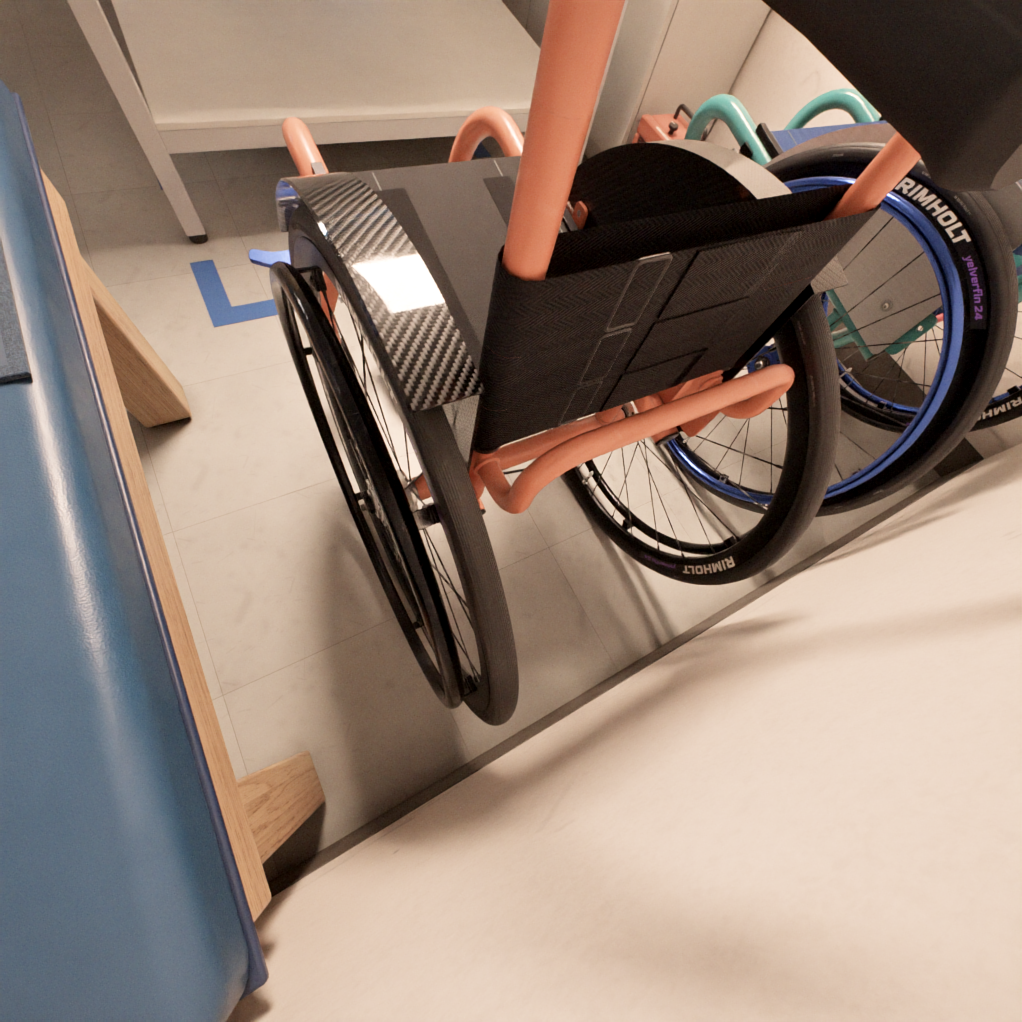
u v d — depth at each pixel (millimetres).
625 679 708
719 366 412
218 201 1057
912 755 195
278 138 893
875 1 70
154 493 772
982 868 132
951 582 378
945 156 70
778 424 1134
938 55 66
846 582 577
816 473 437
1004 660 228
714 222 265
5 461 281
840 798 192
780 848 182
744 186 372
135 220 988
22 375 301
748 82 1218
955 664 249
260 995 292
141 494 421
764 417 1134
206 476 801
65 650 249
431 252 490
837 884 152
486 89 1048
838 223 281
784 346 416
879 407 1112
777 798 215
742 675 426
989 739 181
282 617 736
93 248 938
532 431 344
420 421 263
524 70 1115
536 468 289
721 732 323
